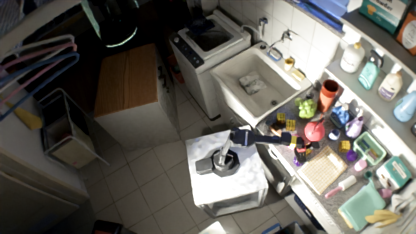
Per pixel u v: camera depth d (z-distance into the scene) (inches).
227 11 90.28
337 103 61.51
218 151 62.72
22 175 64.48
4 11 19.78
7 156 57.05
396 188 45.39
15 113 71.59
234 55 81.02
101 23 162.53
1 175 57.50
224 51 78.22
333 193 50.43
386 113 39.52
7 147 59.70
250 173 61.60
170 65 125.05
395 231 29.72
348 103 58.35
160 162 101.02
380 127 51.11
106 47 142.08
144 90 81.79
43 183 73.51
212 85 86.70
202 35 91.22
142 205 92.36
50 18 11.97
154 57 89.65
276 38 72.45
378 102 40.99
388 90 38.66
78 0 12.25
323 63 59.29
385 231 33.67
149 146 104.80
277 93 82.52
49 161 81.72
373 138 54.28
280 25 66.61
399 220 32.33
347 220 46.85
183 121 109.69
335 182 52.90
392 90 37.87
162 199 92.56
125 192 96.23
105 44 138.27
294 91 72.97
